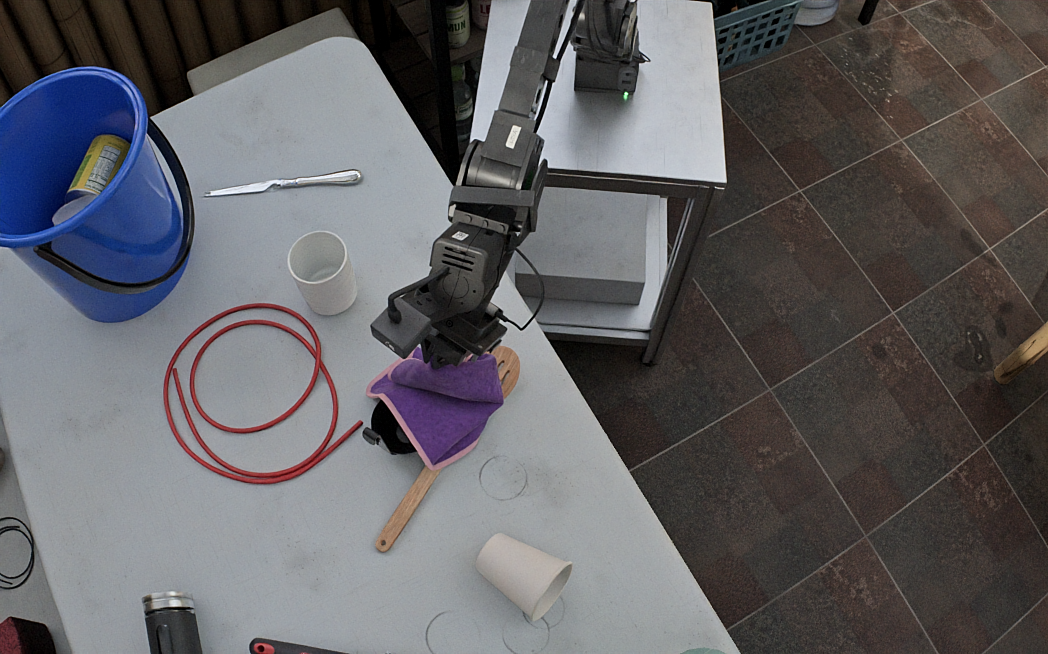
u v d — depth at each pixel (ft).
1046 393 5.950
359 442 3.312
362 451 3.295
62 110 3.249
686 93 4.254
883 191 6.818
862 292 6.368
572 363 6.098
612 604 3.023
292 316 3.564
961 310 6.297
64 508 3.145
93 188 3.256
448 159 6.341
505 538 2.992
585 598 3.034
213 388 3.409
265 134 4.018
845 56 7.548
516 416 3.366
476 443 3.292
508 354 3.419
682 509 5.605
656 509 5.607
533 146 2.603
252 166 3.929
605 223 5.668
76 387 3.398
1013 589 5.239
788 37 7.637
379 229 3.761
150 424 3.329
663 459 5.769
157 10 5.543
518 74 2.635
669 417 5.909
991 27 7.885
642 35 4.444
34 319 3.550
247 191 3.847
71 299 3.322
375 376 3.441
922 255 6.530
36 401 3.363
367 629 2.973
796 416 5.904
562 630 2.979
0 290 3.622
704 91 4.263
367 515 3.176
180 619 2.795
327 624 2.977
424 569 3.083
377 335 2.585
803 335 6.198
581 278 5.488
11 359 3.454
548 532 3.152
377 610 3.007
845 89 7.346
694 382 6.029
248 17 6.128
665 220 6.116
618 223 5.669
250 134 4.020
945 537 5.453
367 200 3.832
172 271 3.372
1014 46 7.770
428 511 3.187
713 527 5.543
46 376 3.419
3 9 4.767
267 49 5.957
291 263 3.345
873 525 5.518
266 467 3.257
